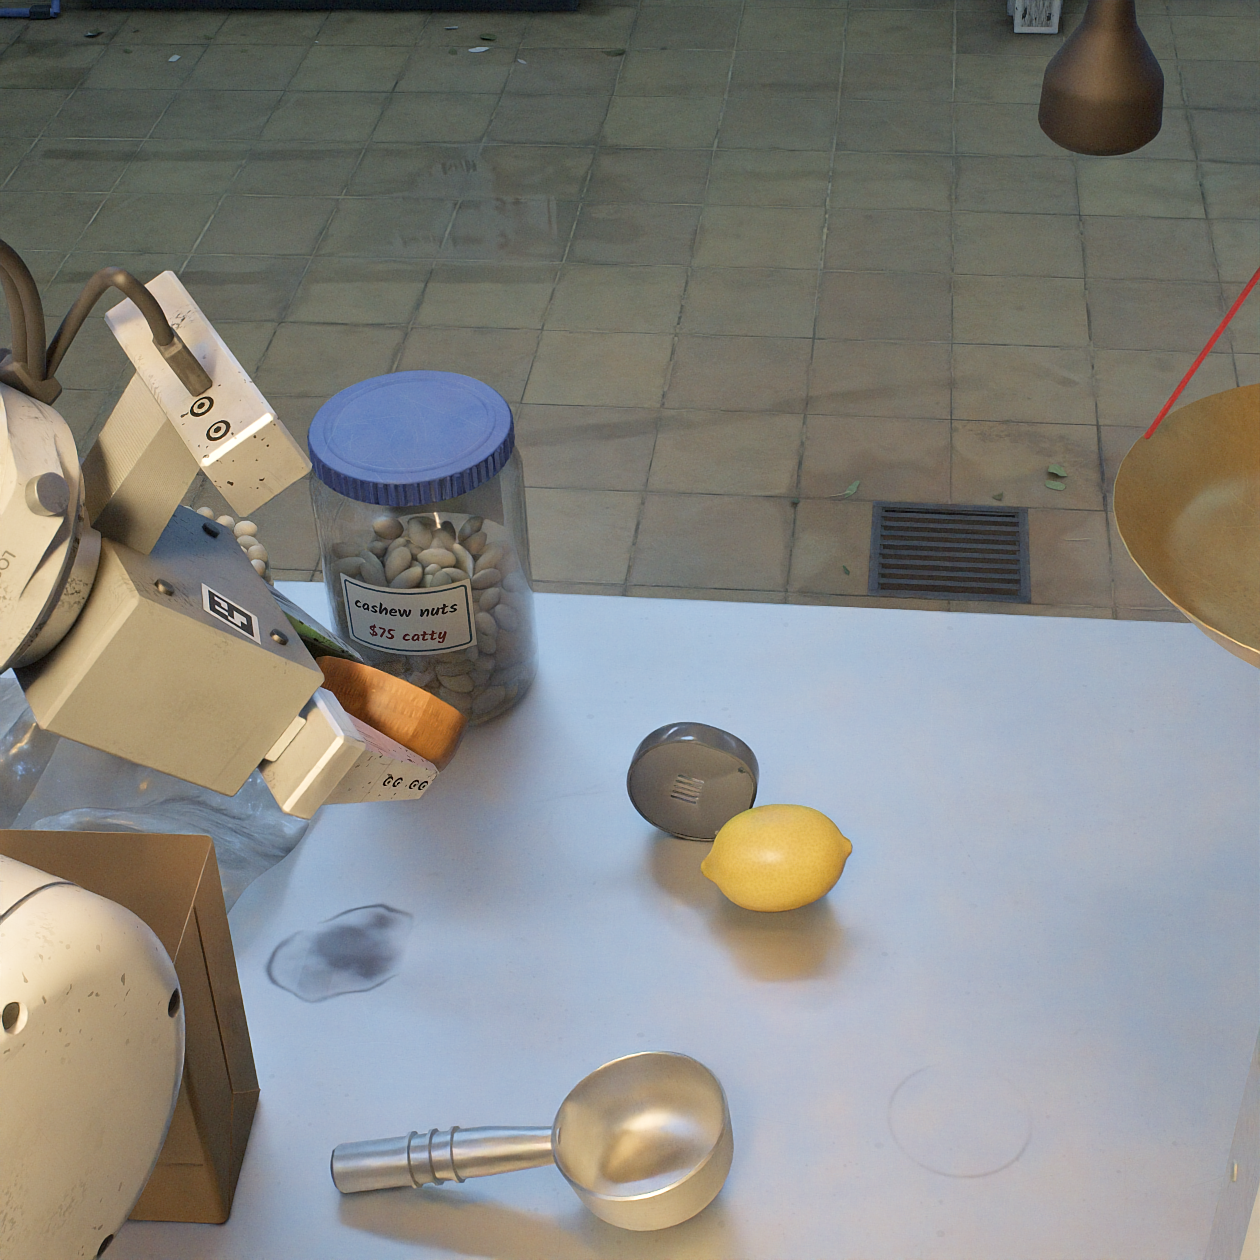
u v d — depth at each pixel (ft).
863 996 3.372
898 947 3.449
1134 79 2.272
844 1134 3.164
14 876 1.448
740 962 3.439
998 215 11.016
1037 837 3.631
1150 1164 3.097
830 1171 3.113
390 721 2.280
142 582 1.976
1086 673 3.959
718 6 13.267
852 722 3.879
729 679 3.987
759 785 3.760
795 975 3.412
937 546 8.823
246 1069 3.169
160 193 11.598
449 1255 3.026
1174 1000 3.337
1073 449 9.336
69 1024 1.407
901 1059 3.270
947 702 3.911
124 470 1.983
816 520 9.003
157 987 1.495
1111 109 2.279
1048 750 3.799
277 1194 3.120
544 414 9.721
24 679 2.011
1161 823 3.644
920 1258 2.990
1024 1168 3.102
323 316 10.489
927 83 12.283
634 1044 3.315
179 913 3.042
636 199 11.306
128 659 1.971
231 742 2.092
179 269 10.923
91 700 1.978
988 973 3.398
